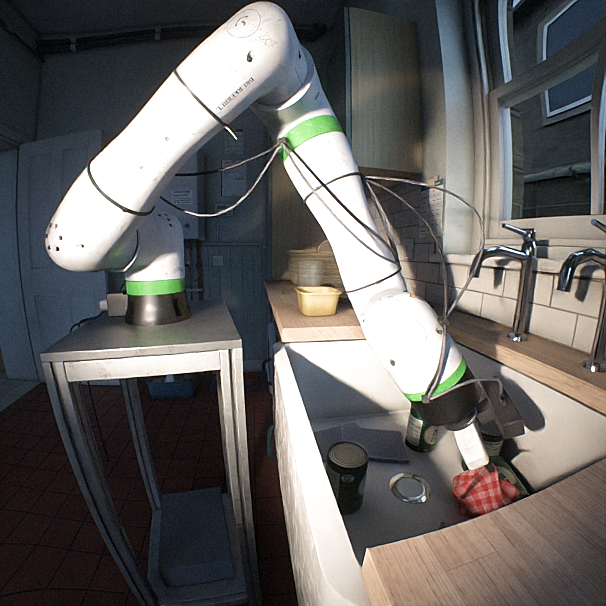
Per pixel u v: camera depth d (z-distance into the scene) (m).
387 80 0.964
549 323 0.560
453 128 0.886
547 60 0.562
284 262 1.922
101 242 0.395
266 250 2.260
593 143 0.501
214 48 0.272
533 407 0.453
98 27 1.695
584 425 0.343
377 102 0.980
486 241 0.921
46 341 2.063
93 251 0.401
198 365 0.475
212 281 2.366
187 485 1.239
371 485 0.514
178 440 1.579
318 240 1.924
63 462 1.258
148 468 0.895
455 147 0.901
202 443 1.566
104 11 1.555
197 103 0.305
